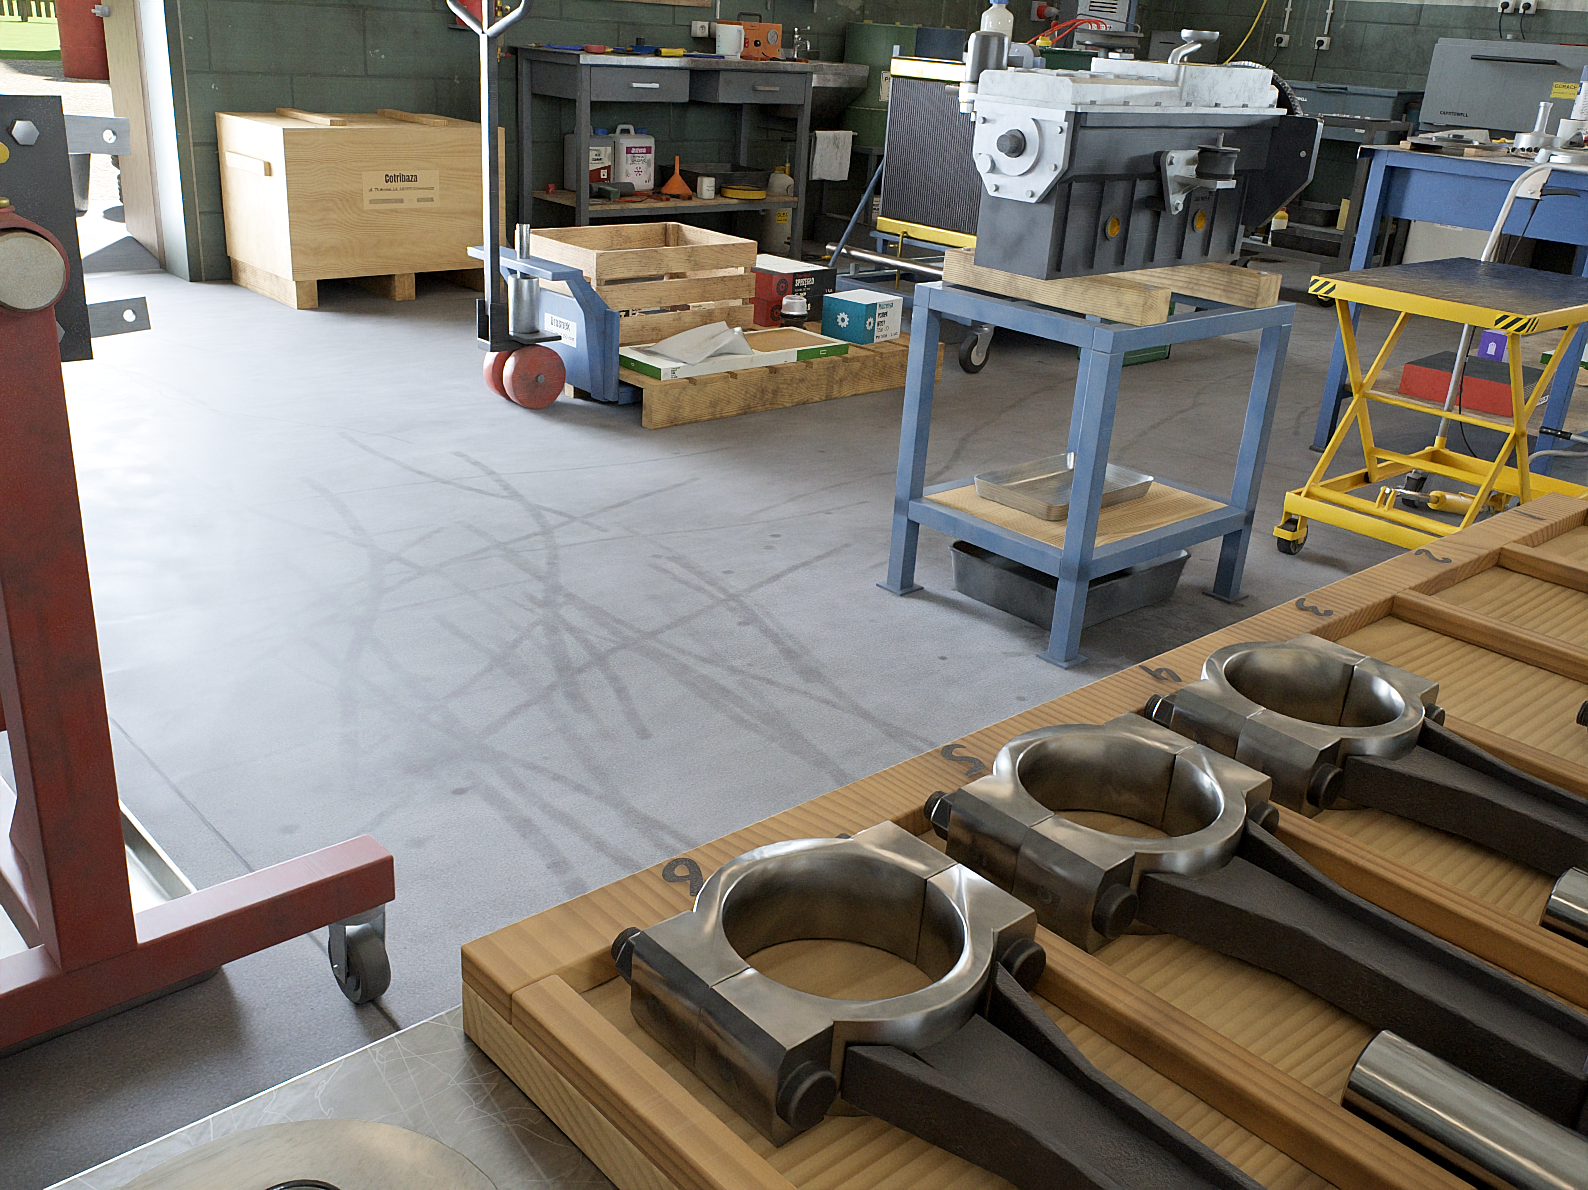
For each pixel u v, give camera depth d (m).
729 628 2.682
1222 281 2.714
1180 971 0.355
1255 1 8.415
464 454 3.578
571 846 1.958
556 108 6.135
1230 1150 0.299
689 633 2.648
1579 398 4.110
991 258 2.536
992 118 2.450
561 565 2.923
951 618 2.798
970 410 4.321
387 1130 0.293
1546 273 3.303
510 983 0.318
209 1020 1.585
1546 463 3.687
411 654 2.487
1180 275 2.778
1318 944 0.338
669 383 3.883
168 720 2.211
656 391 3.861
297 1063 1.531
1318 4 8.145
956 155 4.827
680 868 0.365
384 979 1.602
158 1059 1.523
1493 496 3.556
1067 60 5.047
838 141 6.789
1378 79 7.984
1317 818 0.430
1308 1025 0.339
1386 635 0.569
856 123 6.963
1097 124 2.353
